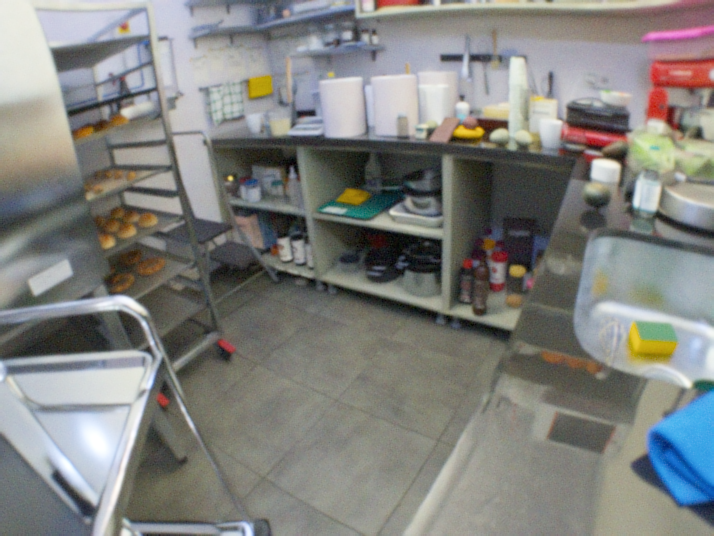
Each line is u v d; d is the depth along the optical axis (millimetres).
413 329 1971
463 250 1888
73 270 853
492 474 323
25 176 703
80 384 587
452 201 1633
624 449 312
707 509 252
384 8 1731
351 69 2277
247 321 2151
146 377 583
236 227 2104
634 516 255
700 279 666
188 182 2275
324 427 1480
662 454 289
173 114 2071
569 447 331
